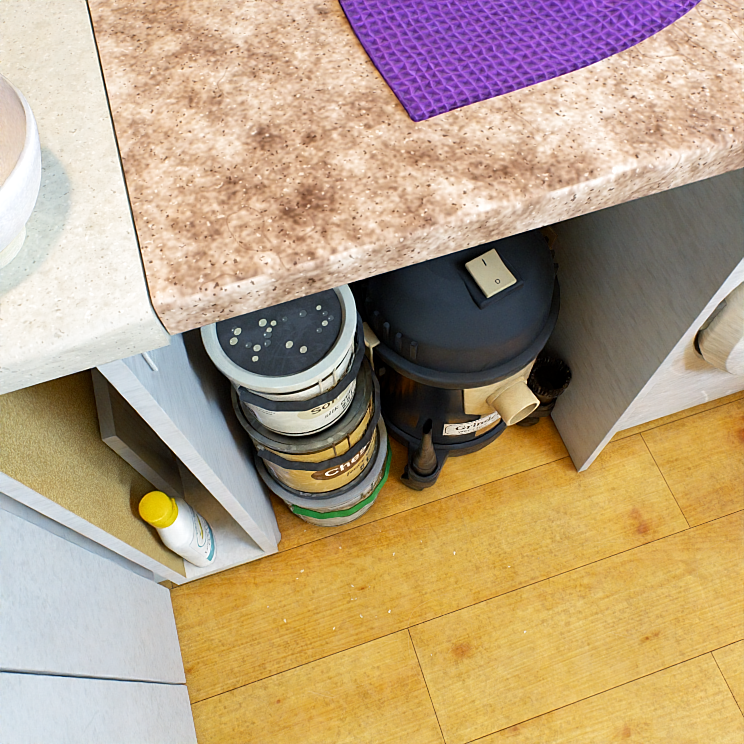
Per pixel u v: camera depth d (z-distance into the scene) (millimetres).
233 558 1049
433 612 1164
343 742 1084
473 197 405
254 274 388
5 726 512
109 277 387
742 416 1298
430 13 473
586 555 1196
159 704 852
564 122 429
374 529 1229
